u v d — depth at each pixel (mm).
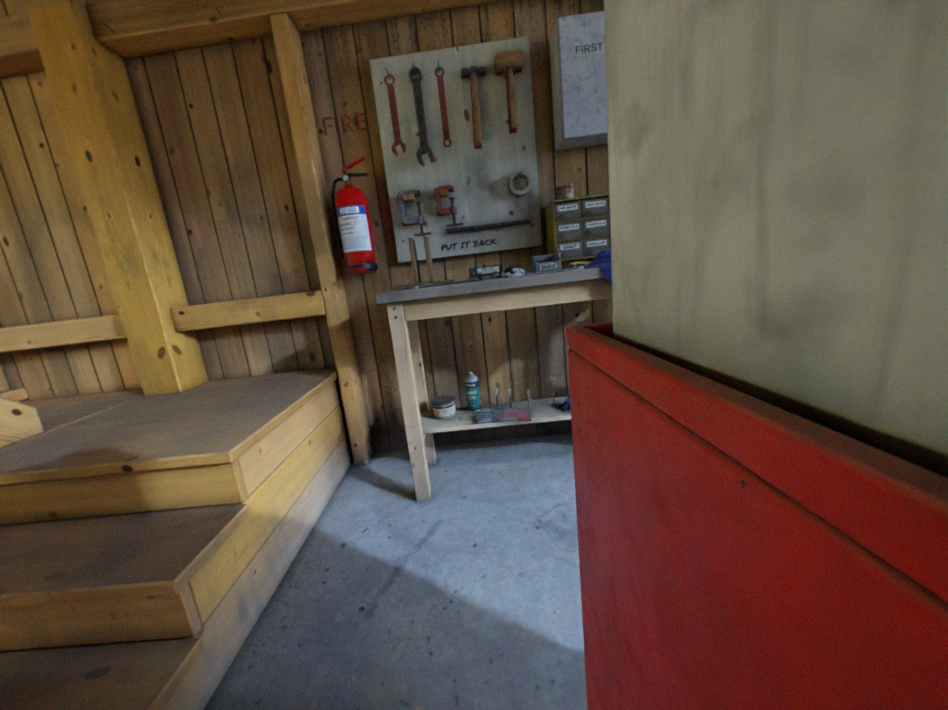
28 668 793
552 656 852
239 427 1156
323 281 1700
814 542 92
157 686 722
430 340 1880
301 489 1368
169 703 744
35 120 1710
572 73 1483
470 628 943
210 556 867
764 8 121
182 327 1757
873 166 95
